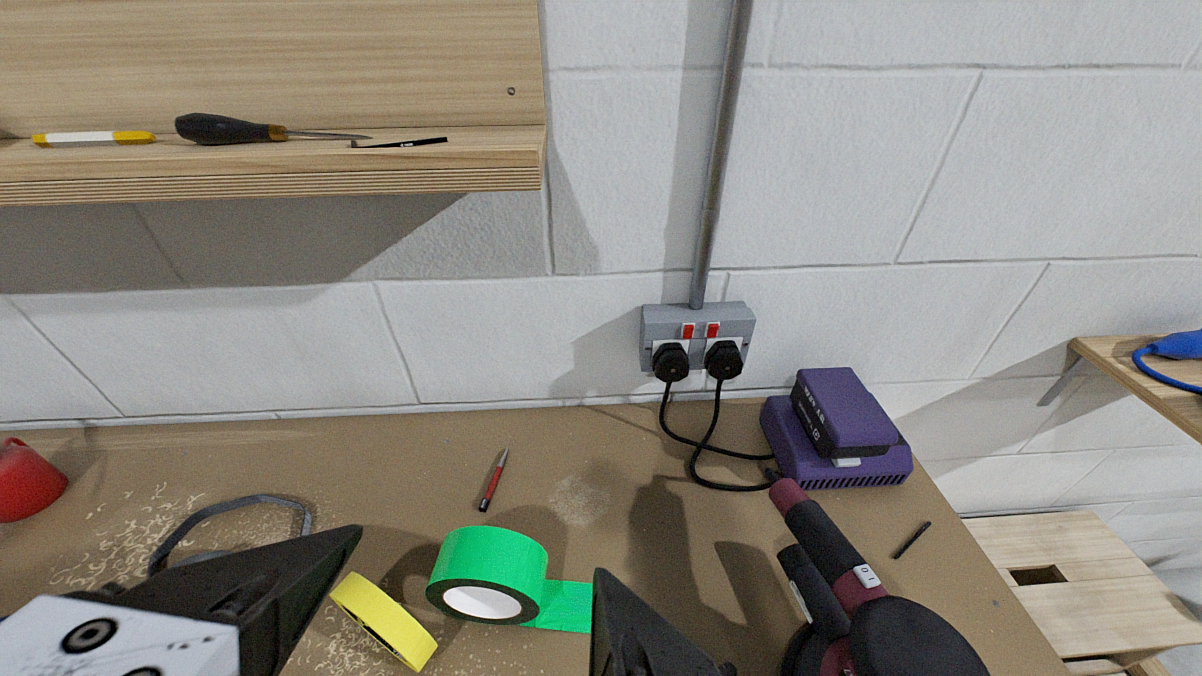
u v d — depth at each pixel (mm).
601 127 456
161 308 557
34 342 578
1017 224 556
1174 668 1151
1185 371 624
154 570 502
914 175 508
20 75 381
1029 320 660
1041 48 433
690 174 492
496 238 526
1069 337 687
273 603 113
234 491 591
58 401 645
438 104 418
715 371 583
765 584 499
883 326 650
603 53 415
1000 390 758
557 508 572
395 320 591
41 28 362
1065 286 623
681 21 403
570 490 592
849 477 567
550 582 500
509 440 657
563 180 488
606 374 677
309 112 415
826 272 584
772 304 612
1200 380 609
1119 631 822
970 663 323
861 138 478
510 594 412
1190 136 496
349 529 158
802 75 436
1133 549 1233
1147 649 811
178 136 411
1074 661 1033
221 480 604
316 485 598
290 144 387
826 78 439
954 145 488
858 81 443
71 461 627
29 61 375
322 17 371
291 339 600
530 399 701
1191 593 1296
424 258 537
